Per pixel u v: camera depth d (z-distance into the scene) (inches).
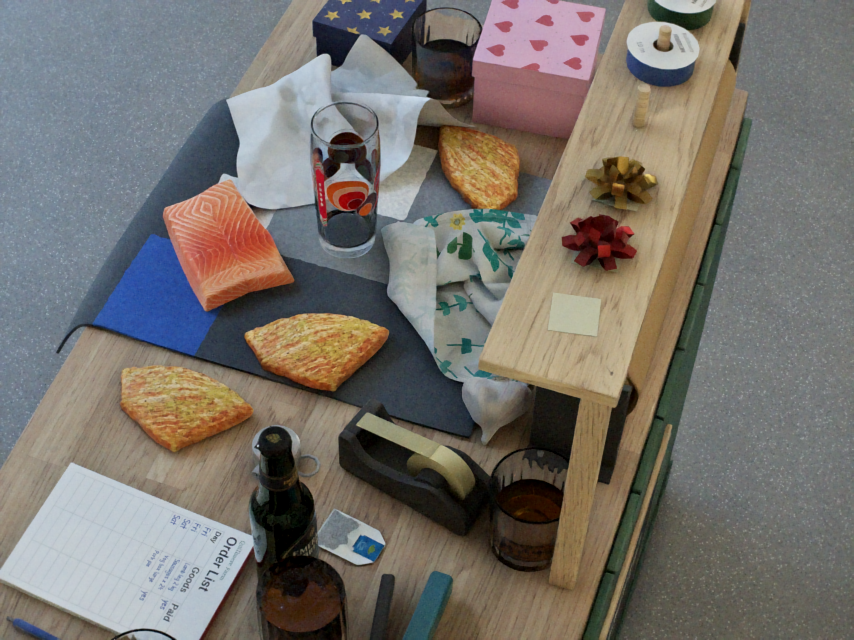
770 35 133.15
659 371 64.42
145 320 65.37
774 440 105.48
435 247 67.22
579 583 57.91
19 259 114.79
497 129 73.47
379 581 57.83
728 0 60.78
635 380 59.57
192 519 58.97
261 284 66.33
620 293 50.79
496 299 66.13
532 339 49.50
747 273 115.23
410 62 76.43
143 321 65.33
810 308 113.16
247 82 75.31
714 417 106.68
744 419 106.60
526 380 48.96
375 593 57.50
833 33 133.70
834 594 97.63
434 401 63.07
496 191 69.69
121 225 117.15
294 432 60.92
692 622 96.34
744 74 129.67
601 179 53.41
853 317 112.68
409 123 70.41
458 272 66.48
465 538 59.12
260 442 50.73
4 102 125.89
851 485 103.12
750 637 95.63
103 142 122.90
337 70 75.68
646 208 53.27
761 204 119.86
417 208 69.85
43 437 61.65
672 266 63.37
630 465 61.39
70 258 114.93
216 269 66.09
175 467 60.91
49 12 133.44
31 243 115.84
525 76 70.63
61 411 62.50
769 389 108.30
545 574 58.14
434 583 56.31
